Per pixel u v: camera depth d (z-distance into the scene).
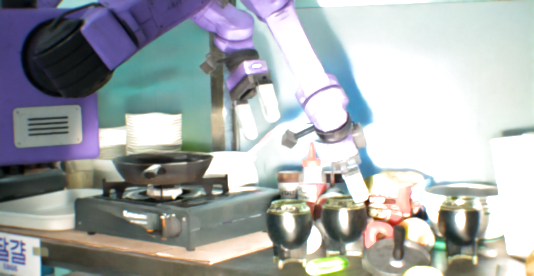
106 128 3.005
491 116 6.054
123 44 1.535
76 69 1.516
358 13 6.530
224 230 2.182
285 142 1.916
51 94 1.627
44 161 1.636
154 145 2.769
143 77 3.260
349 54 3.022
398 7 6.354
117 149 2.886
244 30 2.068
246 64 2.036
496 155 2.048
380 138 2.787
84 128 1.658
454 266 1.970
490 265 1.971
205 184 2.354
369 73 2.766
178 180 2.257
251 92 2.093
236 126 2.822
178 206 2.121
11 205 2.566
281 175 2.469
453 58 6.164
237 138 2.826
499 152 2.049
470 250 1.990
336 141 1.882
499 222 2.174
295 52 1.750
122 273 2.189
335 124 1.859
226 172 2.538
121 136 2.890
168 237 2.116
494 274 1.900
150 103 3.288
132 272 2.155
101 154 2.913
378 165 2.795
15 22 1.594
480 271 1.925
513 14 5.910
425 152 2.826
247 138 2.093
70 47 1.505
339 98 1.819
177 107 3.362
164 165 2.224
